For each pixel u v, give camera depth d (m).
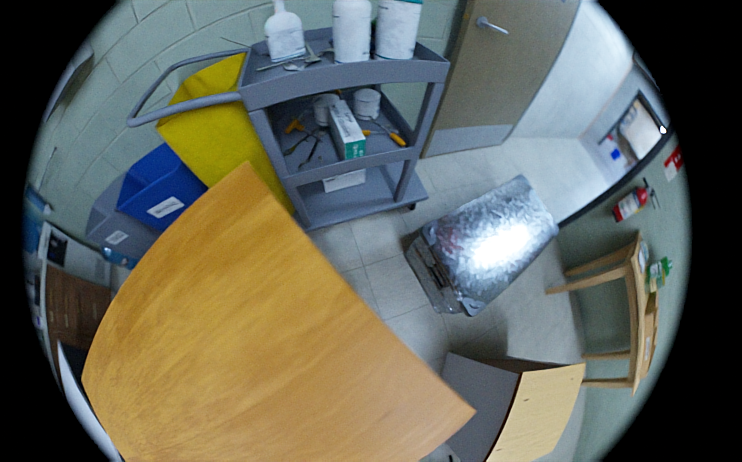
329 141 0.724
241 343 0.208
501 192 0.848
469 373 0.631
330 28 0.482
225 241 0.257
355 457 0.152
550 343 0.848
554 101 1.036
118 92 0.272
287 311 0.226
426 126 0.564
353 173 0.968
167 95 0.468
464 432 0.445
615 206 0.510
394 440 0.163
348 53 0.355
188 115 0.314
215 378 0.186
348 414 0.180
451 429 0.164
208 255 0.249
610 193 0.565
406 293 1.015
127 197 0.582
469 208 0.808
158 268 0.237
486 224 0.781
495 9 0.340
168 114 0.258
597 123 1.744
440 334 0.932
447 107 0.922
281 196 0.757
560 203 1.263
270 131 0.427
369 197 1.037
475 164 1.352
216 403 0.170
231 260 0.247
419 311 0.979
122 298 0.208
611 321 0.554
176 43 0.300
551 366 0.459
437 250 0.738
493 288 0.680
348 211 1.006
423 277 0.963
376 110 0.741
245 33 0.418
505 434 0.286
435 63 0.351
